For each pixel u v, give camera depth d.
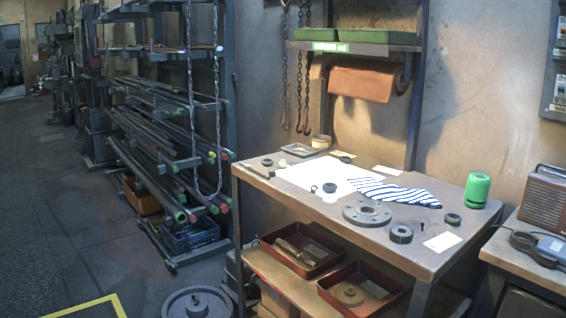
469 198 0.823
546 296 0.564
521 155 0.817
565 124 0.708
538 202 0.705
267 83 1.674
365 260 1.202
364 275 1.113
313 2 1.330
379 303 0.983
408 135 1.048
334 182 0.997
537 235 0.680
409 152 1.056
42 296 1.561
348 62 1.059
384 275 1.042
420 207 0.843
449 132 0.986
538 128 0.768
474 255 0.971
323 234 1.285
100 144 3.339
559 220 0.666
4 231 2.114
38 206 2.520
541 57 0.728
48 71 5.030
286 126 1.618
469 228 0.734
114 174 3.163
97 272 1.814
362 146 1.277
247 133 1.902
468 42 0.881
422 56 0.961
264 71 1.676
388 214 0.785
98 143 3.321
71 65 5.266
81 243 2.080
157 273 1.856
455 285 1.038
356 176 1.040
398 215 0.807
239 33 1.790
